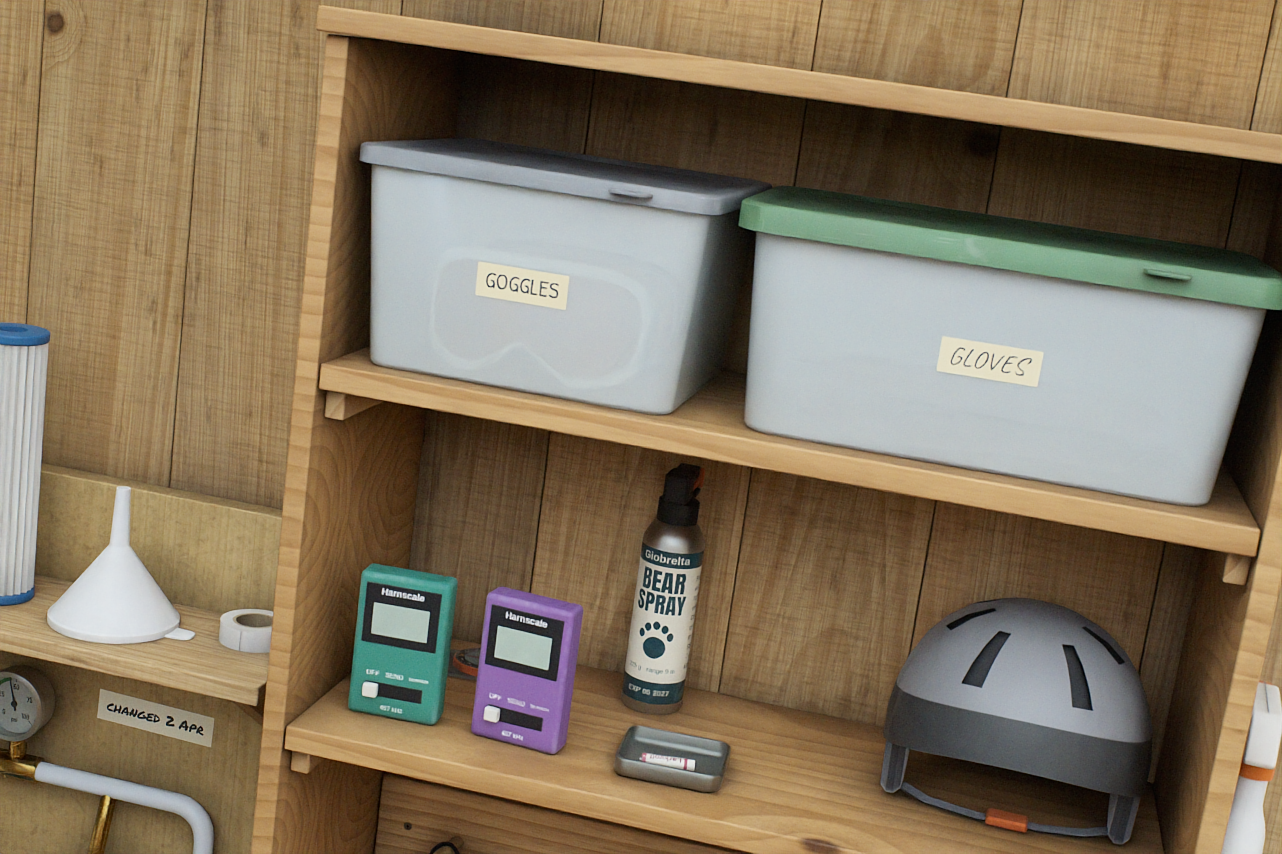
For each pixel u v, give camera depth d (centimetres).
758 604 154.6
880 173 145.6
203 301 161.2
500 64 151.1
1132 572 146.8
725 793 135.2
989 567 149.4
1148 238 140.2
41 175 162.6
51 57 160.3
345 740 135.8
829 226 120.6
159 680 148.8
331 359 133.0
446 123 149.7
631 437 126.3
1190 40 138.4
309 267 129.2
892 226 119.7
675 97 148.2
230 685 147.3
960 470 123.5
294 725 137.0
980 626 132.3
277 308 159.7
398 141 134.8
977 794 141.6
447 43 122.9
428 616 138.3
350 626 147.9
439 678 139.4
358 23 124.0
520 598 136.9
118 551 154.9
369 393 130.2
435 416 158.2
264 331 160.4
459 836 162.9
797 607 153.8
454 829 162.9
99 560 154.9
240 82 156.6
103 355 164.5
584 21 148.8
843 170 146.2
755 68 118.4
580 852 160.5
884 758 136.8
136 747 168.0
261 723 160.7
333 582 142.0
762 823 130.7
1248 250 140.2
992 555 149.2
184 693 165.8
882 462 122.7
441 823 163.1
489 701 138.6
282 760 137.6
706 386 142.4
